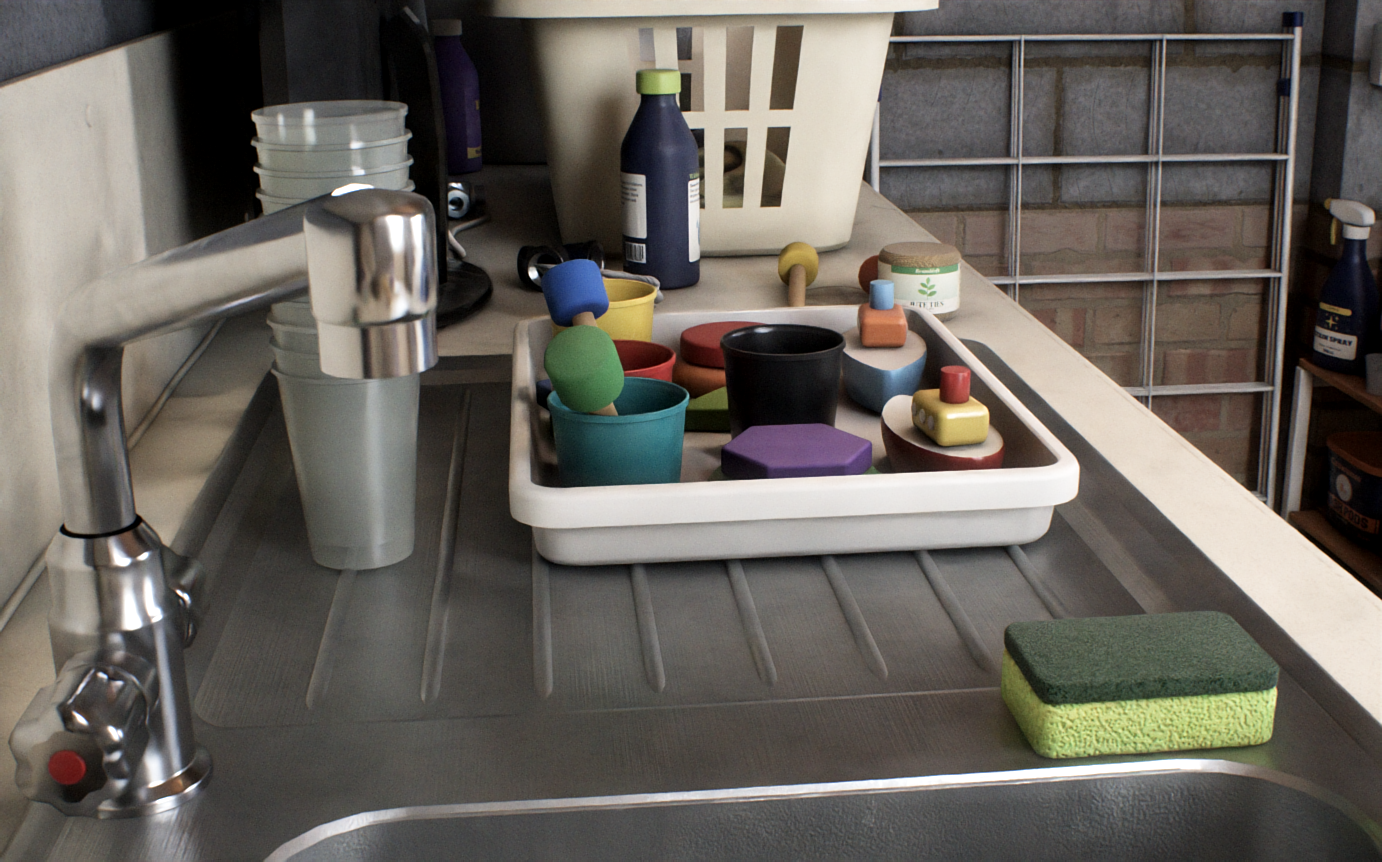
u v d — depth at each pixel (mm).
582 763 582
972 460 798
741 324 1045
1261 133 2514
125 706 504
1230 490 851
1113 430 951
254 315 1254
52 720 487
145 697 530
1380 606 706
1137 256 2557
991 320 1207
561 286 872
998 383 902
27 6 818
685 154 1285
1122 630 611
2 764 588
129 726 499
